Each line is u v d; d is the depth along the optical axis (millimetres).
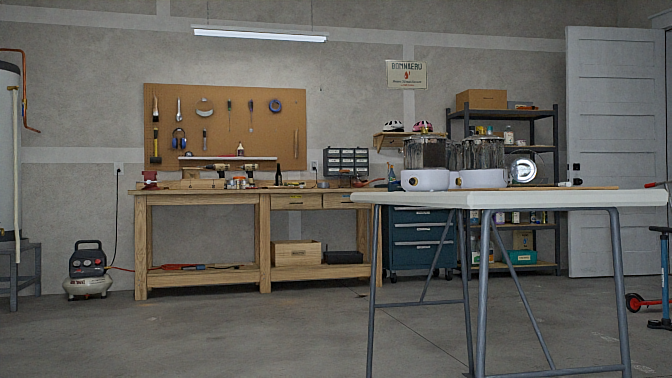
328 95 5539
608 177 5516
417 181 2024
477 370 1515
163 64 5178
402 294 4672
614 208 1613
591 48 5510
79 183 4999
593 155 5501
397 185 5206
